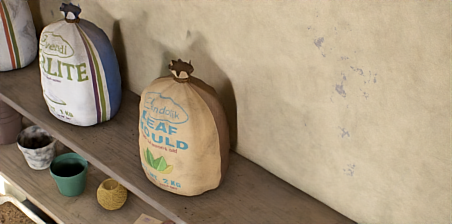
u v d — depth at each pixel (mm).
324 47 1146
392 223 1233
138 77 1612
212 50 1364
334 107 1197
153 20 1459
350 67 1127
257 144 1407
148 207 1812
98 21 1619
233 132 1446
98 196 1778
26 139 1941
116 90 1518
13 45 1671
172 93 1249
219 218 1300
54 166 1834
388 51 1056
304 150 1310
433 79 1021
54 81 1463
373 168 1201
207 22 1333
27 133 1943
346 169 1252
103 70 1457
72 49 1412
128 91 1659
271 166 1409
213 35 1339
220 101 1286
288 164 1366
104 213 1788
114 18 1563
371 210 1257
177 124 1235
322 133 1251
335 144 1241
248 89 1342
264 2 1196
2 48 1660
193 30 1377
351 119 1182
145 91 1293
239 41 1293
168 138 1258
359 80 1126
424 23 986
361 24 1068
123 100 1626
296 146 1321
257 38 1253
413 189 1157
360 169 1225
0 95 1644
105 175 1916
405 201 1184
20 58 1701
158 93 1265
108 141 1491
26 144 1944
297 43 1187
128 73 1635
